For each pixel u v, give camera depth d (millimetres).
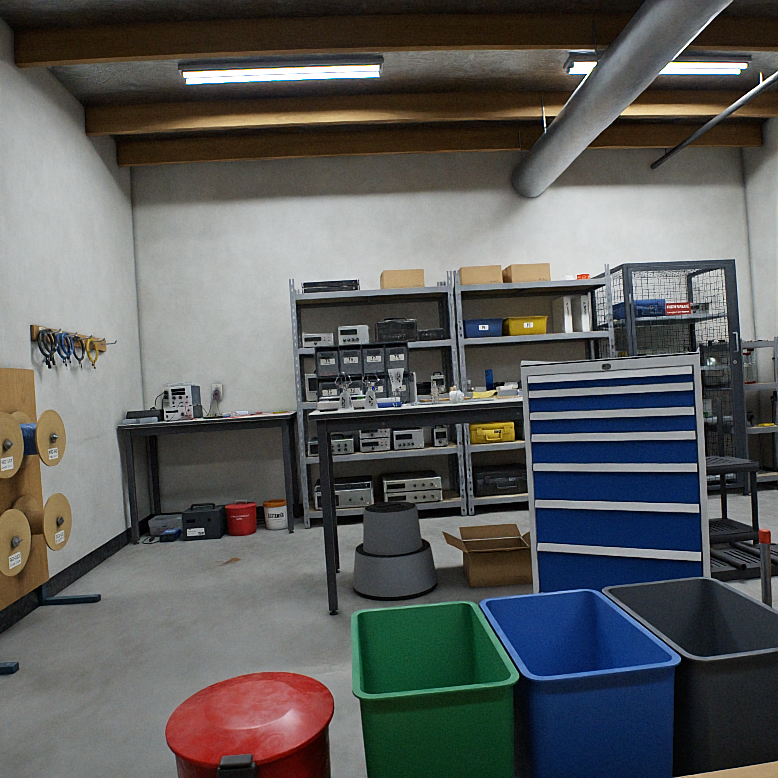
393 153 4453
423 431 4725
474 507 4567
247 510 4111
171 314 4588
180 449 4596
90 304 3700
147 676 2052
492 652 1079
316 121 3842
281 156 4372
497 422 4469
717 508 3969
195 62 3336
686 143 4325
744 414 4284
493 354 4761
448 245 4733
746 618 1188
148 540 4120
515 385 4462
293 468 4586
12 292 2802
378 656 1271
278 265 4642
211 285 4608
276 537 4002
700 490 1736
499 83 3814
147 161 4305
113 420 3959
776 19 3170
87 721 1764
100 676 2066
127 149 4295
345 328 4264
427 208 4721
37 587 2843
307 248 4657
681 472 1762
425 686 1276
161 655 2222
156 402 4582
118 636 2425
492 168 4755
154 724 1735
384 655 1272
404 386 3113
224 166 4610
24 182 2958
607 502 1866
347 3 2906
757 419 4919
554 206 4791
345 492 4251
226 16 2939
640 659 1081
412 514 2790
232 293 4619
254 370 4633
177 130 3812
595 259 4816
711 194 4884
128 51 2932
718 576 2594
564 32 3086
